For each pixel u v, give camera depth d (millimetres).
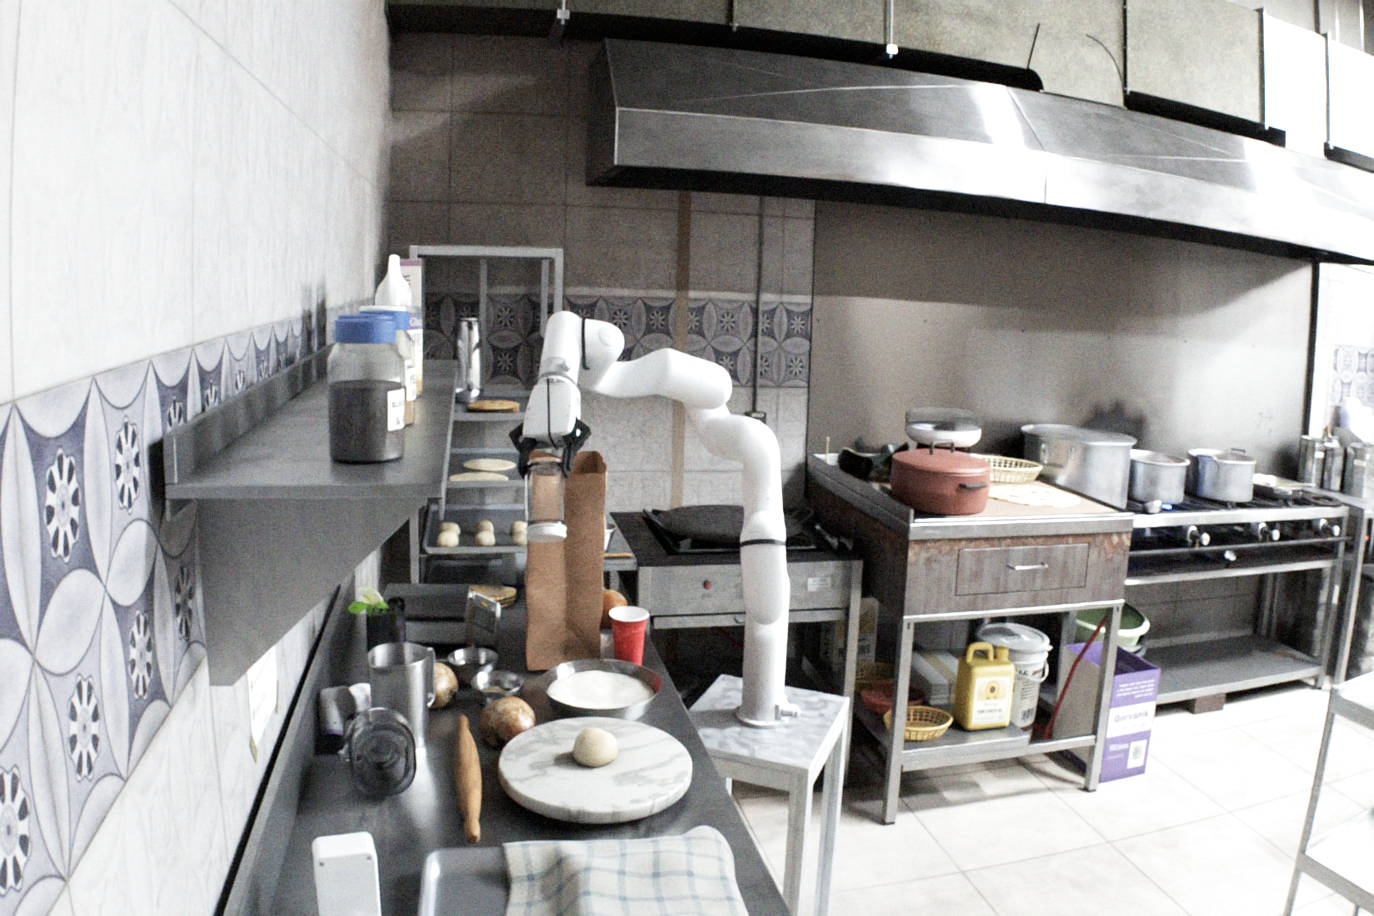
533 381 3748
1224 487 4078
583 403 3801
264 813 1175
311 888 1188
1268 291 4436
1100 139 3377
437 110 3526
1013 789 3443
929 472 3152
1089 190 3278
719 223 3810
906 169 3122
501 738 1610
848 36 3333
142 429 814
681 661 3985
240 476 883
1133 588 4488
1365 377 4639
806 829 1973
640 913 1127
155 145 820
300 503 970
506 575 3515
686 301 3828
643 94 2974
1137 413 4344
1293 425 4591
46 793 573
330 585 988
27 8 520
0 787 503
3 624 525
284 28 1396
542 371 1851
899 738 3168
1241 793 3302
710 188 3777
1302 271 4474
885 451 4092
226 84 1069
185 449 868
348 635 2058
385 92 3175
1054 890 2802
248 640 978
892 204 3942
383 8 2955
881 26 3352
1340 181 3756
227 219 1113
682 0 3197
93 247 680
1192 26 3625
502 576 3537
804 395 3985
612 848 1270
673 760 1521
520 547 3169
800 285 3915
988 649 3345
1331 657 4389
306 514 973
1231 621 4674
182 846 886
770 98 3077
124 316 759
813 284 3918
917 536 3062
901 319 4021
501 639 2113
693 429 3908
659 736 1602
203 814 973
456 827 1367
